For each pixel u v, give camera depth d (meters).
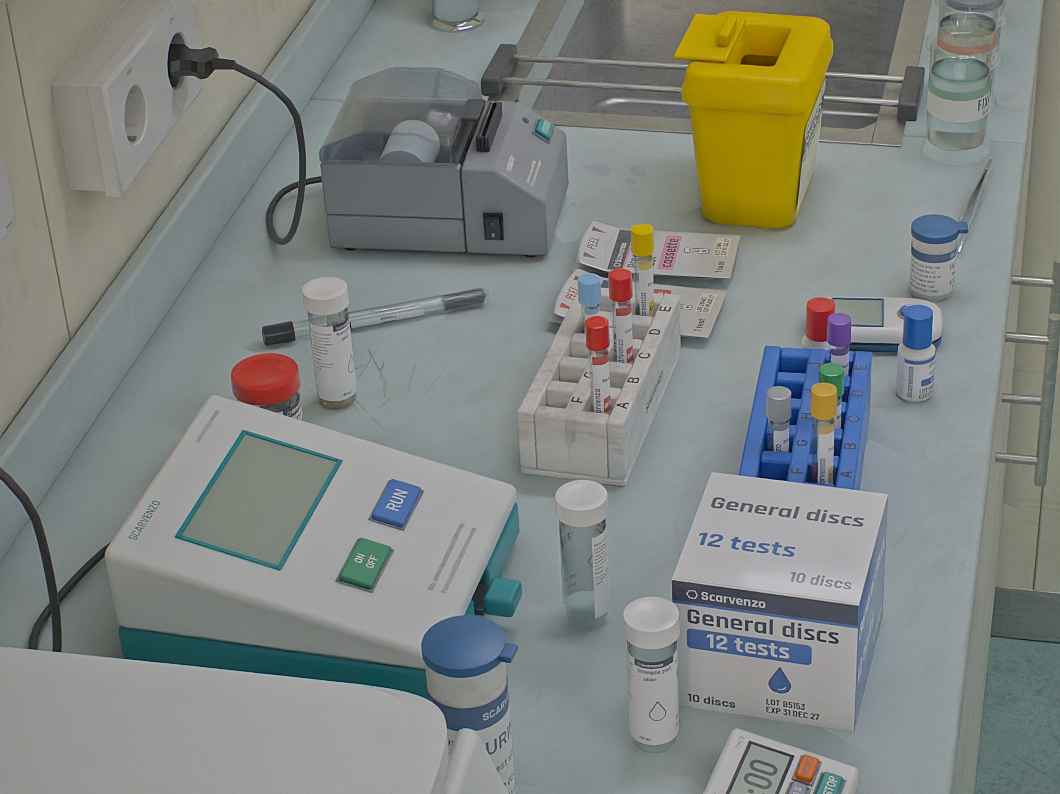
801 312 1.670
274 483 1.400
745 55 1.808
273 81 1.896
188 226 1.737
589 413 1.490
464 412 1.586
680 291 1.686
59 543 1.486
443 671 1.181
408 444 1.558
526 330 1.669
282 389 1.497
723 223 1.781
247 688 1.039
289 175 1.883
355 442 1.444
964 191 1.805
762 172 1.738
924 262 1.656
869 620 1.311
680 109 2.291
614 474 1.501
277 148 1.923
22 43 1.472
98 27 1.584
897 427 1.545
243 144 1.838
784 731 1.305
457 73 2.023
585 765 1.290
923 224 1.657
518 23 2.102
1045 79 2.333
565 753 1.299
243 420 1.443
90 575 1.456
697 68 1.711
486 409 1.588
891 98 1.938
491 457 1.540
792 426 1.466
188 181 1.756
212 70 1.623
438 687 1.192
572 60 2.008
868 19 2.205
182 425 1.590
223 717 1.024
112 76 1.523
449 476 1.433
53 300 1.551
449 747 1.212
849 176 1.834
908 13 2.073
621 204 1.815
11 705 1.038
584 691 1.342
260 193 1.860
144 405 1.613
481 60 2.042
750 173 1.742
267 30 1.917
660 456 1.532
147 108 1.583
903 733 1.299
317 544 1.363
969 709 1.727
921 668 1.343
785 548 1.294
